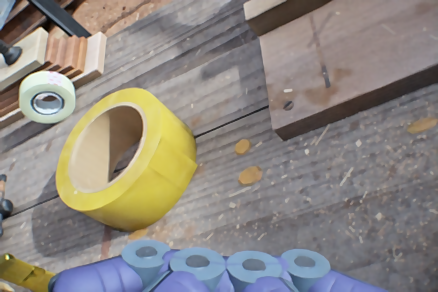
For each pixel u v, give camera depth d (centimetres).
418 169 31.3
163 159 38.5
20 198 52.8
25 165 55.3
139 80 51.6
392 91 34.0
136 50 54.6
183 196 40.7
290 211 34.7
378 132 34.0
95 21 231.5
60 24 61.8
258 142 39.2
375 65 34.5
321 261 19.8
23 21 244.7
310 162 35.8
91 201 38.9
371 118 34.8
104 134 45.2
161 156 38.3
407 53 33.6
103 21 228.3
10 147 58.9
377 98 34.5
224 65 45.7
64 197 40.9
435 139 31.6
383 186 32.0
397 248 29.7
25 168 55.1
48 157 53.7
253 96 41.9
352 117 35.7
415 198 30.5
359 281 18.9
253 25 41.2
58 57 55.6
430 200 30.0
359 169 33.5
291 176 36.1
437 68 32.4
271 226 35.0
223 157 40.4
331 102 35.0
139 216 39.8
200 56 48.2
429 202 30.0
